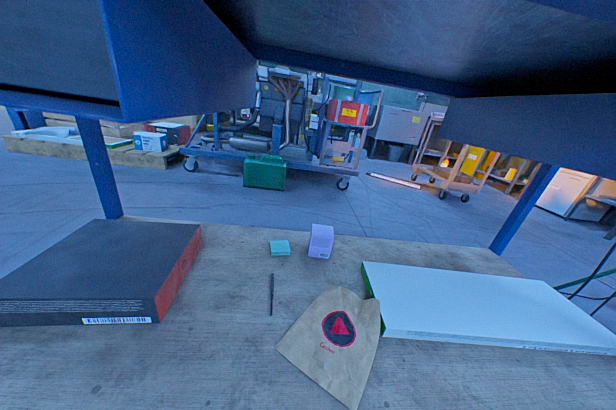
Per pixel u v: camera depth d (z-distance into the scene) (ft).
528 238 5.762
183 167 6.622
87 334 1.489
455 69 1.781
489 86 2.188
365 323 1.836
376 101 13.042
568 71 1.387
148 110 0.626
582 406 1.559
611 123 1.193
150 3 0.587
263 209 4.942
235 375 1.406
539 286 2.602
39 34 0.602
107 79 0.660
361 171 9.639
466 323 1.932
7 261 2.670
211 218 4.264
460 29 1.063
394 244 3.184
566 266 4.707
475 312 2.067
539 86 1.866
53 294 1.423
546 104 1.511
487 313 2.079
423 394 1.473
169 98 0.724
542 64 1.343
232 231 2.853
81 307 1.465
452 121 2.385
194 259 2.288
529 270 4.329
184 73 0.802
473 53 1.354
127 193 4.649
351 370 1.516
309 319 1.829
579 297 3.782
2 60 0.622
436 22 1.033
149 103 0.627
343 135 13.817
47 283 1.487
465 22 0.987
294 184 6.769
